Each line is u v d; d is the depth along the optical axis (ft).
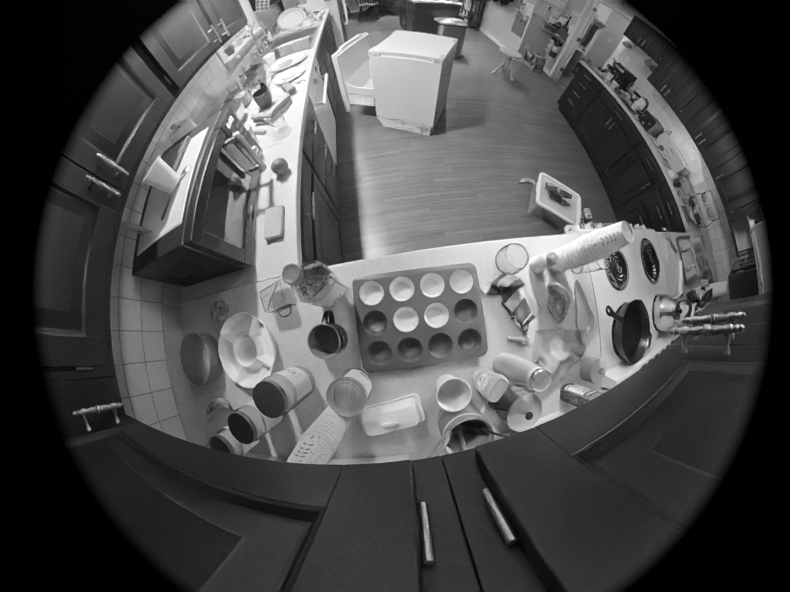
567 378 2.037
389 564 0.170
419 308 2.020
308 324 2.109
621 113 3.066
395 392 2.041
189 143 1.326
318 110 3.461
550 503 0.221
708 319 0.304
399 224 5.337
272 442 1.963
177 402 1.673
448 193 5.432
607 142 4.321
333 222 4.160
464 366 2.066
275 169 2.123
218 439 1.367
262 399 1.424
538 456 0.372
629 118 2.899
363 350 1.981
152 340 1.553
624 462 0.218
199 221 1.290
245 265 2.032
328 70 4.289
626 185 4.301
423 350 1.981
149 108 0.540
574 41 3.300
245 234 2.001
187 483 0.278
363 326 2.009
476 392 2.037
